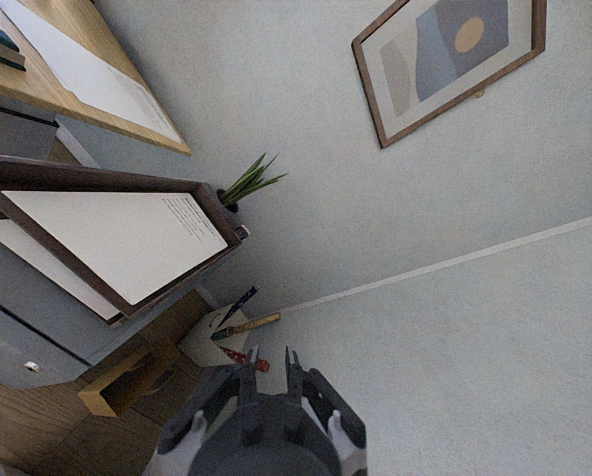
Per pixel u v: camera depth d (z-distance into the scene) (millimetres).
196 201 427
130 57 527
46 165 170
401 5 366
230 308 850
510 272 492
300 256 754
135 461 521
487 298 464
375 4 382
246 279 893
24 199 168
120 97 395
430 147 483
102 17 494
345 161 544
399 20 381
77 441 448
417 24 378
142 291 228
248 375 114
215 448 66
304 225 679
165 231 303
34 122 317
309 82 470
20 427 390
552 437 245
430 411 334
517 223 526
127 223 249
